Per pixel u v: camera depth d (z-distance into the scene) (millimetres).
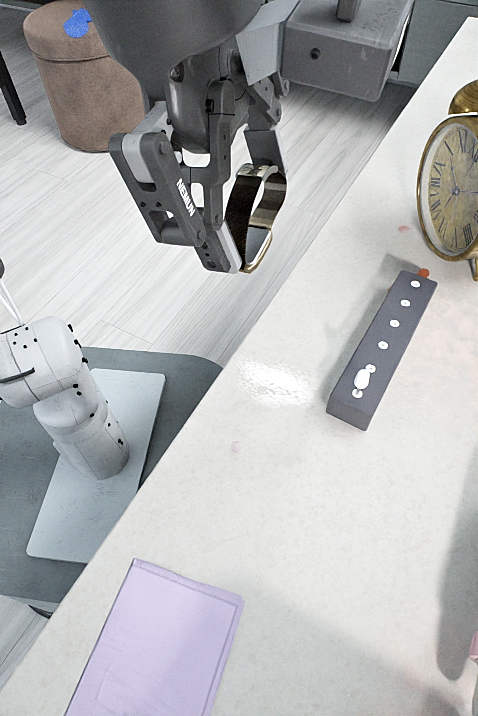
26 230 1645
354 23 170
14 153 1947
